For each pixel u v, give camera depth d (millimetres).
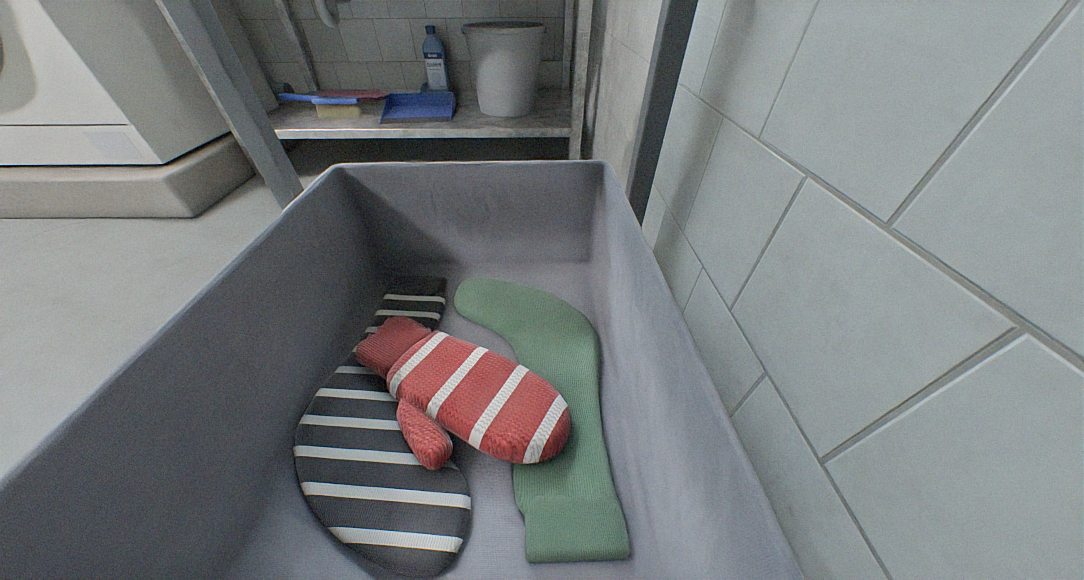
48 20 799
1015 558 145
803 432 259
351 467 306
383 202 469
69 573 179
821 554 243
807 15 254
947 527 168
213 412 262
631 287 329
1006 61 147
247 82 439
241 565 263
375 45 1464
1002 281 148
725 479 172
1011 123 145
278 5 1328
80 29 850
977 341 157
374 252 526
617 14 831
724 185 365
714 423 182
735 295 346
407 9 1382
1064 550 131
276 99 1535
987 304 153
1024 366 142
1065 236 131
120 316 769
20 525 162
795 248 266
